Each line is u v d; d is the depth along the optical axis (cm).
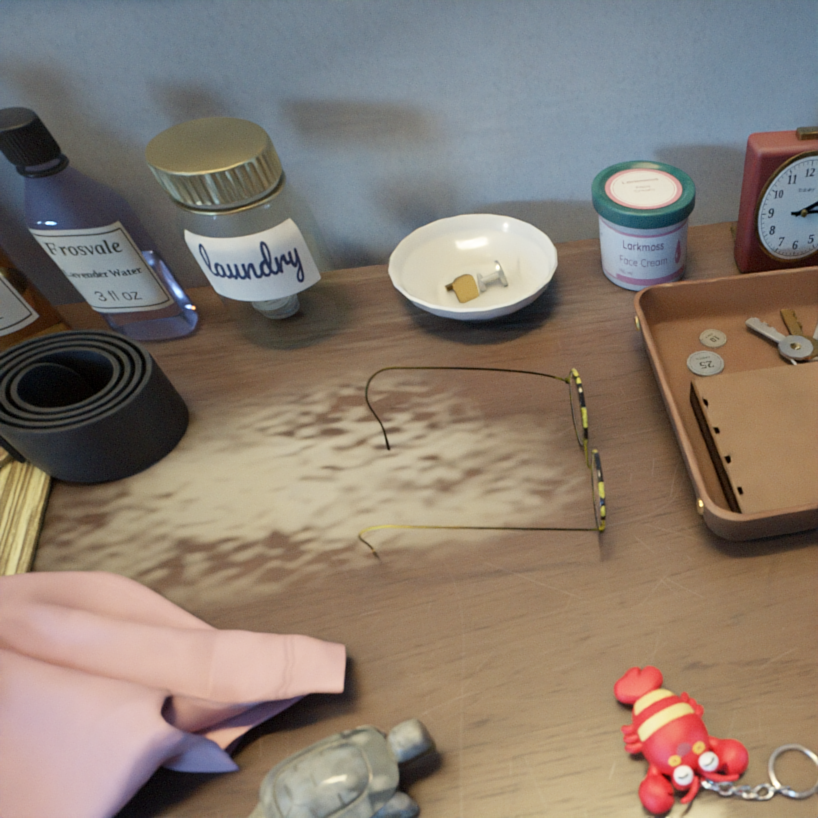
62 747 25.2
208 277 36.7
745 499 32.5
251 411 37.5
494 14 37.4
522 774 27.4
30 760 25.7
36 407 32.0
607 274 44.4
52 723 25.4
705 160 47.2
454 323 41.9
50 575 31.0
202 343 40.2
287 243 35.7
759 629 31.2
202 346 40.1
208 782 26.8
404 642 30.3
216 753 26.1
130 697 24.8
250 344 40.3
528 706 28.9
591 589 32.1
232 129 34.1
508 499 34.8
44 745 25.7
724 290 40.6
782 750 28.0
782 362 40.4
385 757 25.4
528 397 38.7
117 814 26.1
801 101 45.5
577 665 30.0
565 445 36.9
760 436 34.7
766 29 41.4
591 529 31.0
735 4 39.9
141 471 35.0
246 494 34.3
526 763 27.6
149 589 31.0
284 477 35.0
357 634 30.5
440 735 28.1
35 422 31.5
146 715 24.2
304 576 32.0
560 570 32.6
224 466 35.3
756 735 28.6
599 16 38.7
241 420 37.1
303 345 40.4
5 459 34.4
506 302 39.1
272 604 31.1
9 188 38.2
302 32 35.9
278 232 35.2
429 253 43.2
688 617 31.5
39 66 34.3
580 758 27.8
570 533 33.8
